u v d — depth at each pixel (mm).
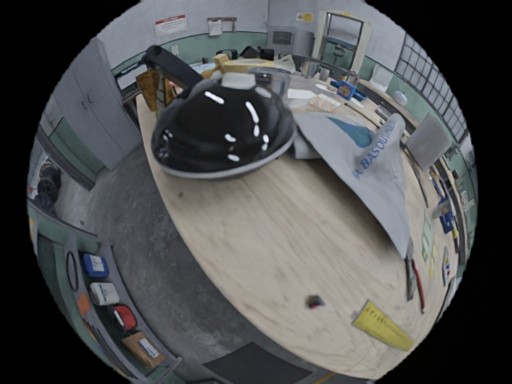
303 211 102
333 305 67
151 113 188
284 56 317
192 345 490
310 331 58
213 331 582
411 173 133
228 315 655
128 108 1039
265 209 103
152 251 827
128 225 904
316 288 75
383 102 685
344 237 92
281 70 132
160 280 730
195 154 67
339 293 71
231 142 66
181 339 505
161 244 860
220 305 689
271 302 72
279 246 90
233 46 1270
